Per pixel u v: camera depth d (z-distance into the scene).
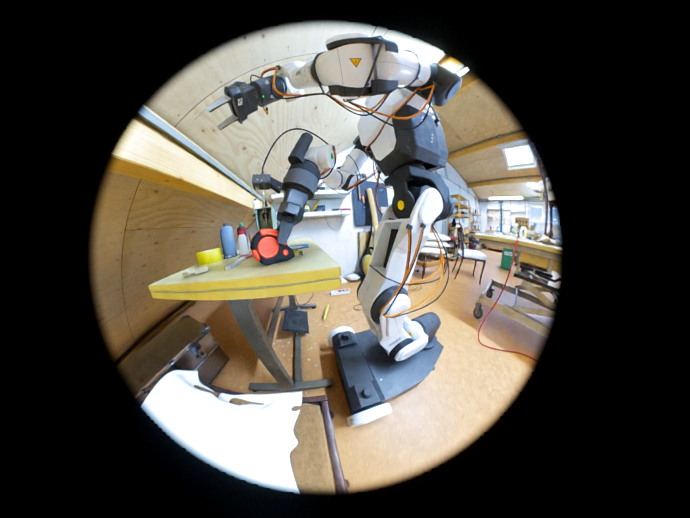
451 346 0.464
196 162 0.234
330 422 0.140
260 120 0.347
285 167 1.013
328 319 1.081
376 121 0.216
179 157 0.148
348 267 2.010
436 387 0.272
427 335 0.416
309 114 0.496
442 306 0.894
